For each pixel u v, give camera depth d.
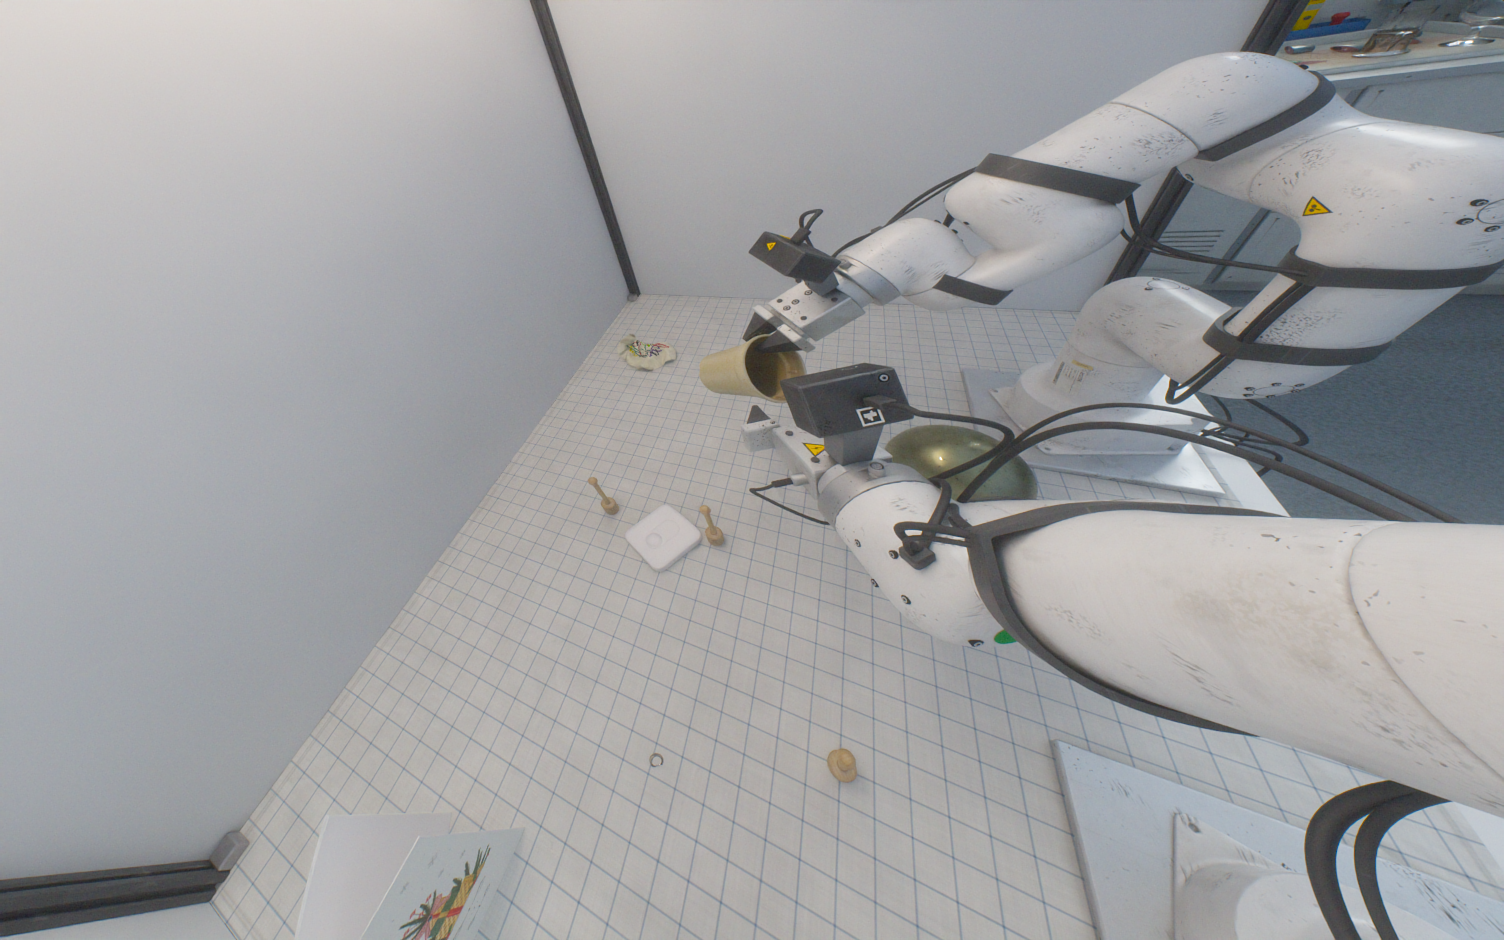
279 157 0.424
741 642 0.476
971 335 0.785
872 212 0.787
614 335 1.020
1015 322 0.789
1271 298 0.326
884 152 0.712
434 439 0.613
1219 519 0.156
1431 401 1.160
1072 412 0.253
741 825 0.369
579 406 0.843
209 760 0.407
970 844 0.338
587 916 0.347
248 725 0.433
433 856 0.299
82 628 0.331
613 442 0.750
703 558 0.558
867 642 0.453
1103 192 0.357
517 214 0.735
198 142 0.371
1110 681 0.167
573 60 0.788
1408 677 0.104
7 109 0.286
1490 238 0.260
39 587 0.311
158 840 0.378
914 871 0.333
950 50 0.595
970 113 0.635
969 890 0.321
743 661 0.462
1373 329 0.309
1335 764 0.334
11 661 0.303
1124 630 0.156
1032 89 0.593
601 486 0.680
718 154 0.814
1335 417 1.176
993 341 0.762
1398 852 0.300
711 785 0.392
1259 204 0.338
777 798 0.378
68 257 0.313
